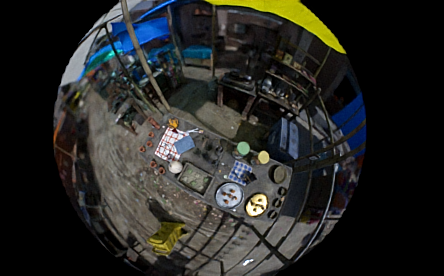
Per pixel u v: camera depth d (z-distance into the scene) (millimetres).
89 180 1129
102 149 1777
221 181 801
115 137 1979
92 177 1239
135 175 1540
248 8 1366
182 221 1168
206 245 883
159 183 1506
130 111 2313
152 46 3373
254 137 1899
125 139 1943
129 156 1734
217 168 859
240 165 861
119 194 1255
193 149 951
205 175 822
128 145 1865
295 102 1380
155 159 901
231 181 797
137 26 548
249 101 1690
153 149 953
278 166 782
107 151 1759
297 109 1294
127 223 892
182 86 2735
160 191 1433
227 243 896
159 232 729
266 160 680
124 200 1210
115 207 1033
